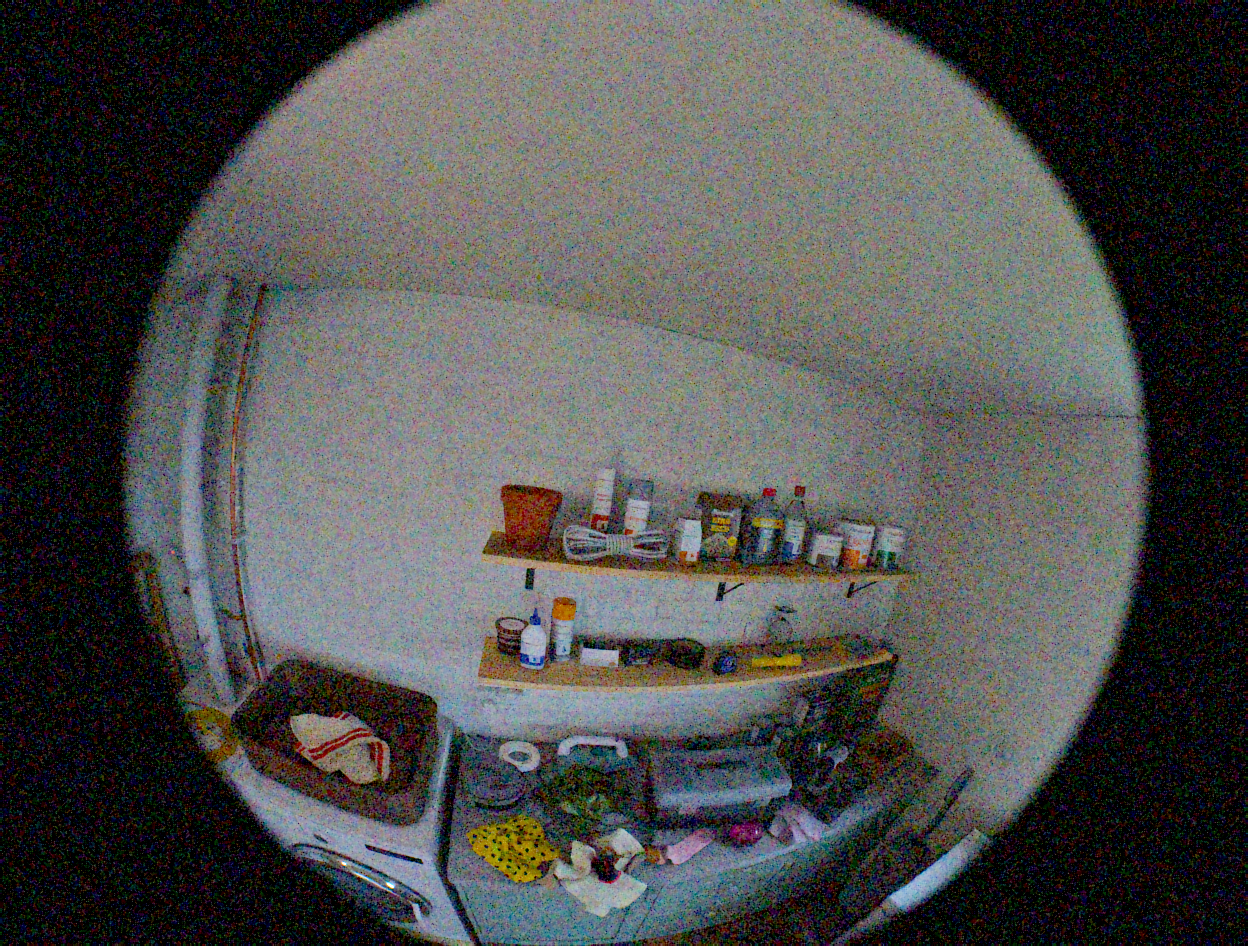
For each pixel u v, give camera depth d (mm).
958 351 724
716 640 1280
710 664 1139
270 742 562
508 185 477
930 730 1062
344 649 981
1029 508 895
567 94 286
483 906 561
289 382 883
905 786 884
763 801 827
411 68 204
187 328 701
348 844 446
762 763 941
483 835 676
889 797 849
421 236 634
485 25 168
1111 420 546
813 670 1121
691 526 1036
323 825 434
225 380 799
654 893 677
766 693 1360
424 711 946
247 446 852
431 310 985
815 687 1428
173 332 670
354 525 977
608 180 460
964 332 620
